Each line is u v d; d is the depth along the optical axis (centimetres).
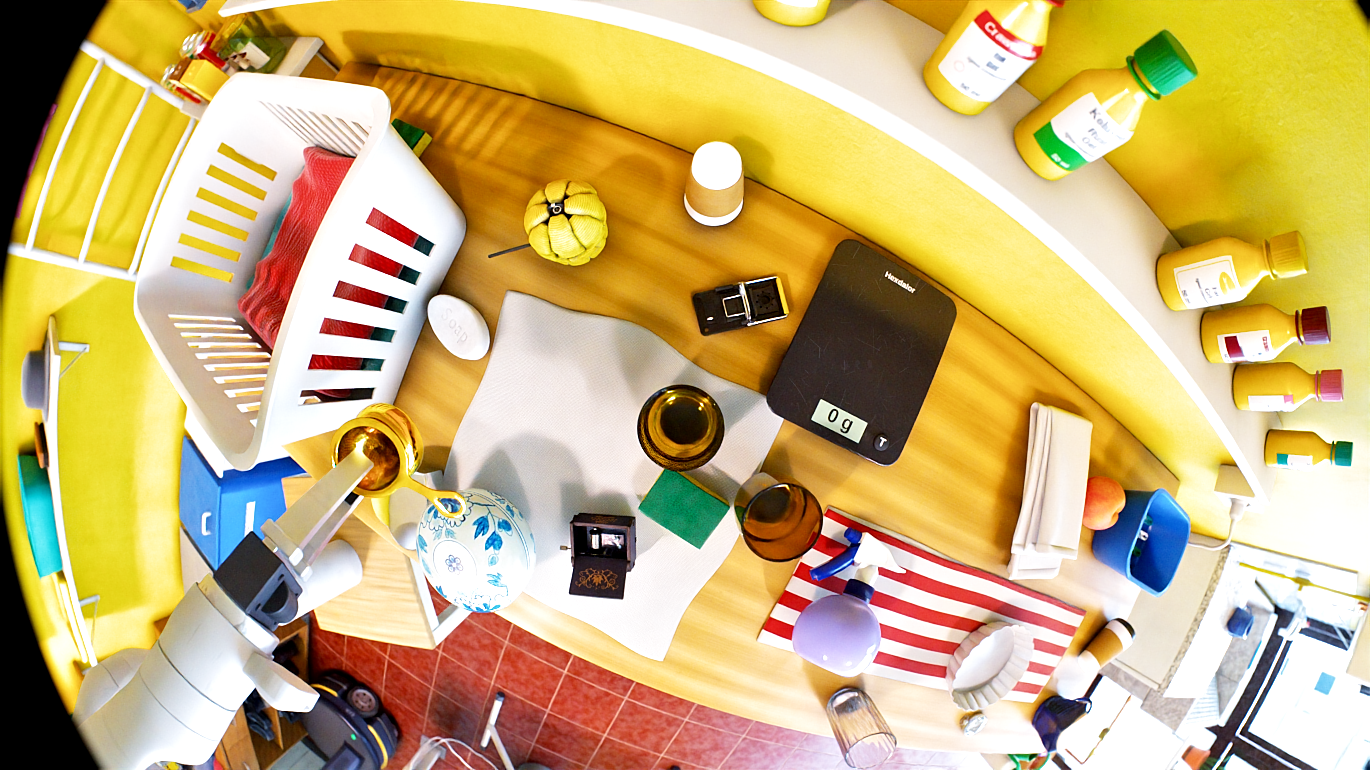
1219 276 13.0
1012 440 47.7
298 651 109.3
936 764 141.3
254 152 28.7
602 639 43.4
